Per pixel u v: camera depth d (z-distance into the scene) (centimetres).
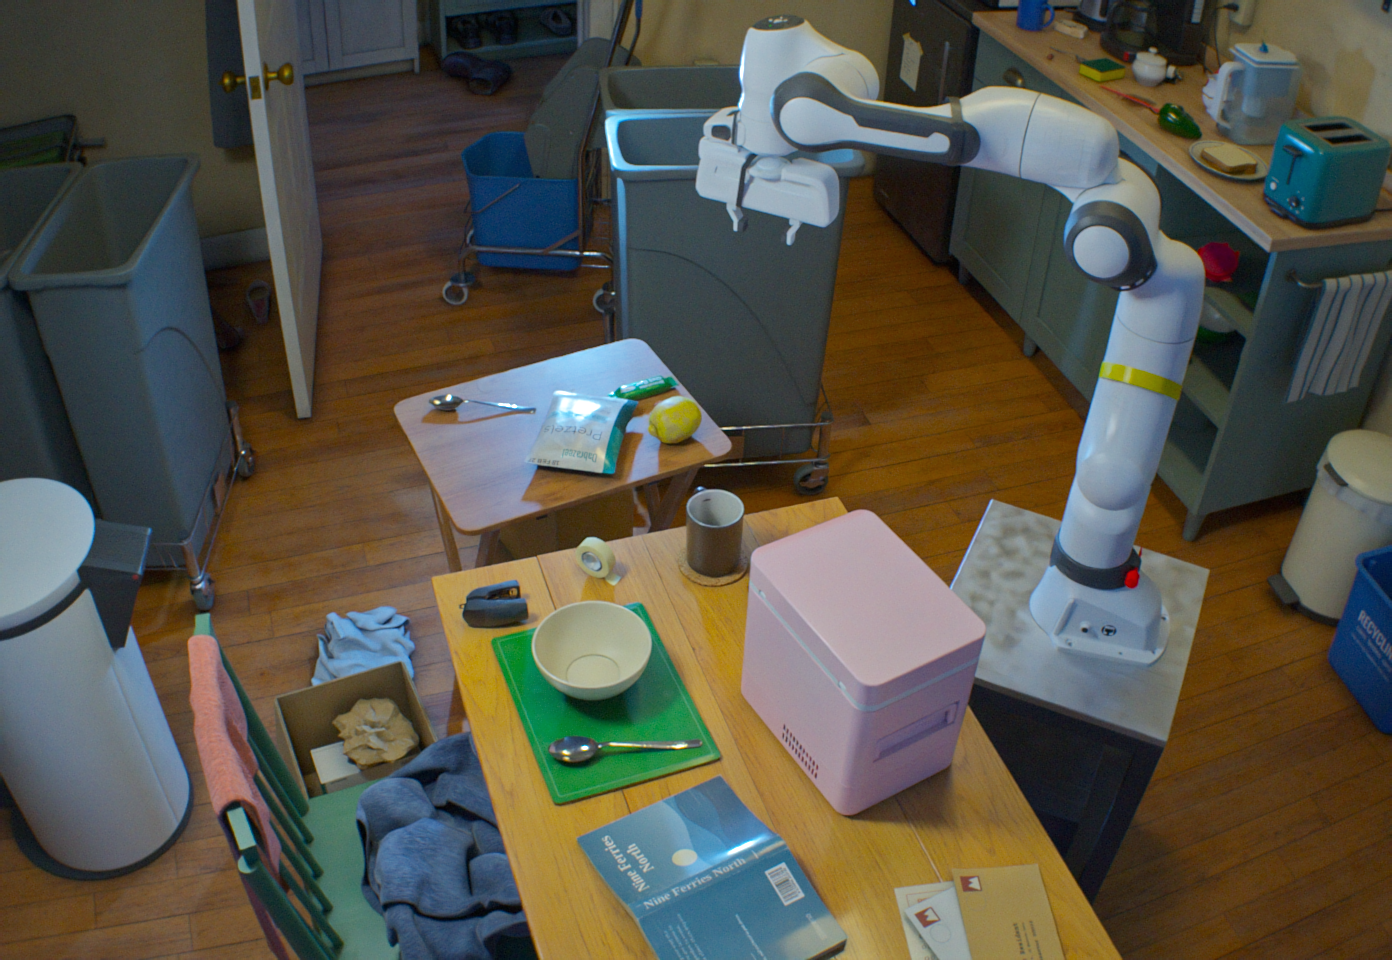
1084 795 208.9
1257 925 223.8
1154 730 179.2
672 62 400.4
